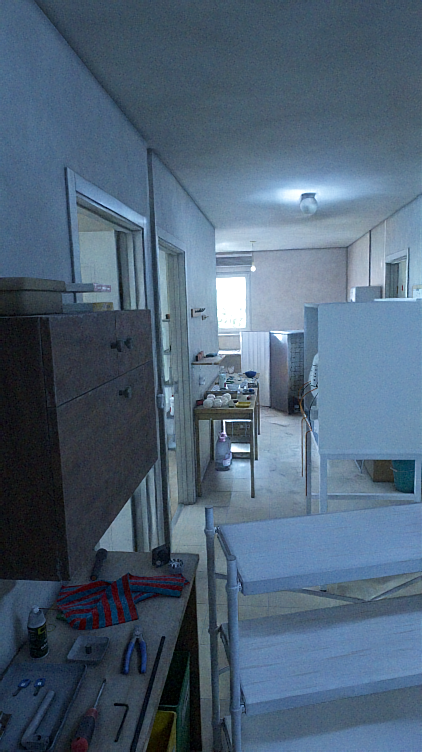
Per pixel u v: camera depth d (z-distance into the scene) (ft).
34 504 3.034
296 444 18.969
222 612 8.853
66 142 5.469
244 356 25.876
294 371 23.614
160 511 9.705
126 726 3.467
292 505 13.360
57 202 5.216
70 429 3.123
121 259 8.679
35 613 4.161
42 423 2.949
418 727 5.871
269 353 24.975
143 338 4.920
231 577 4.522
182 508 13.382
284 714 6.115
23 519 3.058
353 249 26.510
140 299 8.746
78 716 3.564
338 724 5.947
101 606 4.737
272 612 8.807
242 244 25.743
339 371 8.623
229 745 5.813
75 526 3.180
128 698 3.713
